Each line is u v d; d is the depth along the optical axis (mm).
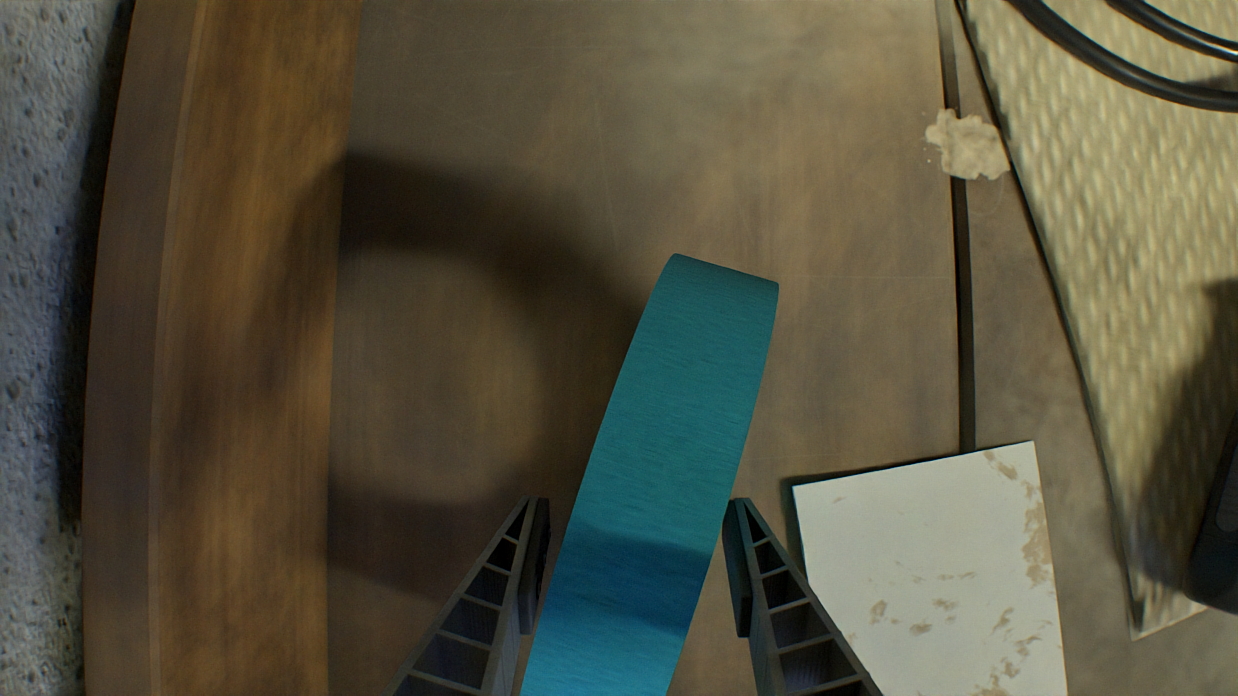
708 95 278
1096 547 253
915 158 270
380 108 286
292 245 244
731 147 275
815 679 120
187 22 185
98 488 175
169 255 180
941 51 279
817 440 263
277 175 232
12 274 173
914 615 253
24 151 174
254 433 221
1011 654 250
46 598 182
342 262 281
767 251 271
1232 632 245
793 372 266
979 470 257
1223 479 233
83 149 197
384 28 289
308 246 255
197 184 190
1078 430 257
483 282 276
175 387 183
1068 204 262
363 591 268
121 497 174
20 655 170
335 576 270
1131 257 259
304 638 248
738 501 160
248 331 218
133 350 177
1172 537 248
